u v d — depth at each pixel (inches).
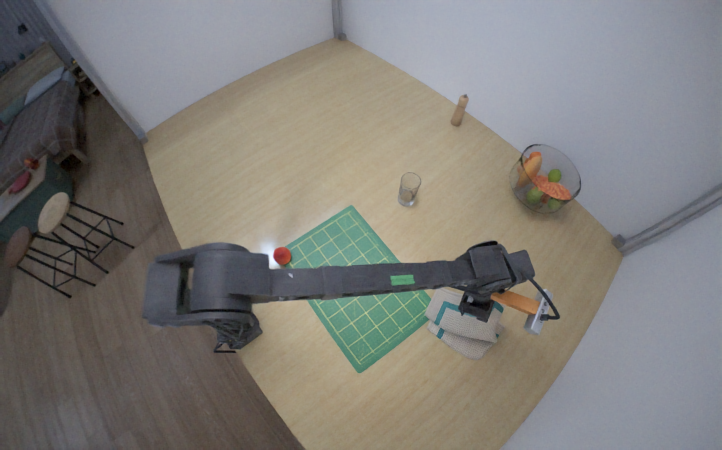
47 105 76.41
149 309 9.91
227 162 39.86
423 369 26.38
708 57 12.44
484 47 34.02
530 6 24.92
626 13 16.96
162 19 32.38
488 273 14.60
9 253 41.23
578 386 20.48
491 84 37.30
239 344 25.32
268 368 26.46
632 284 24.89
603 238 33.03
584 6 20.04
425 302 29.79
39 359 50.32
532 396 24.12
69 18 22.20
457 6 32.61
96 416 45.74
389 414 24.23
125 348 55.51
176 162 40.28
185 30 36.36
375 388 25.57
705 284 13.71
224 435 47.71
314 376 26.17
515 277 16.47
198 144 42.00
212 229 34.41
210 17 37.56
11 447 34.26
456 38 36.65
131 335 57.30
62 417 43.58
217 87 48.87
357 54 53.94
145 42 33.10
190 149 41.53
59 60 88.59
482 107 41.53
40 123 70.31
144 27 31.29
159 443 45.04
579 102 27.68
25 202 60.45
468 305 20.26
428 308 29.15
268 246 33.26
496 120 40.84
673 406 9.70
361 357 27.06
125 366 53.26
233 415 50.11
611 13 18.22
